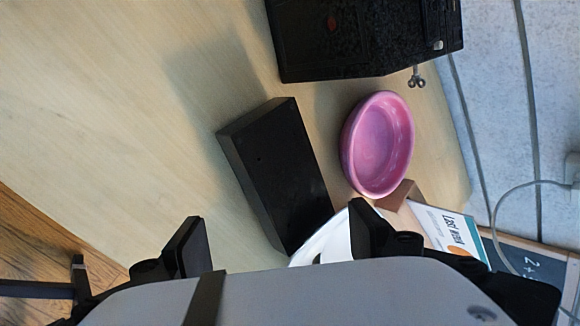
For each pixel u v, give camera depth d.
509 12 0.330
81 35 0.188
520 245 0.632
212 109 0.254
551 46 0.326
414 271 0.076
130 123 0.218
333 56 0.228
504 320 0.055
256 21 0.263
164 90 0.228
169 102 0.232
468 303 0.061
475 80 0.432
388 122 0.386
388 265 0.080
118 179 0.219
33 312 0.824
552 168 0.453
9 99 0.170
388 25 0.197
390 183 0.384
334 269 0.081
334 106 0.337
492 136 0.489
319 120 0.327
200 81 0.243
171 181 0.243
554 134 0.408
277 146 0.254
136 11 0.206
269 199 0.259
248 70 0.267
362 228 0.128
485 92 0.436
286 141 0.259
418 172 0.468
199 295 0.072
